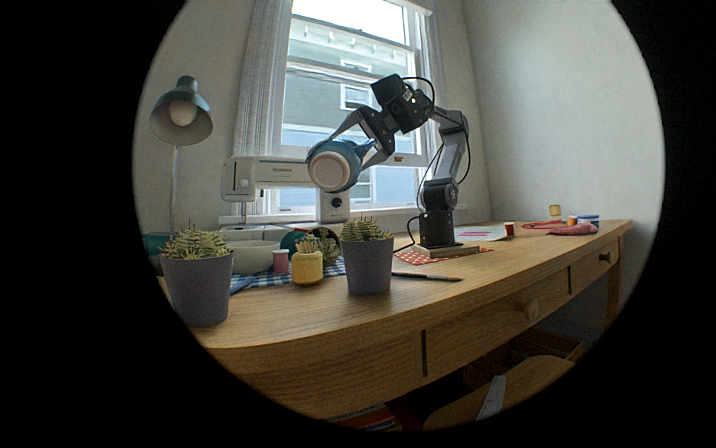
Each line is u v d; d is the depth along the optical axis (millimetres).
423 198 607
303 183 701
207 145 768
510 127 1299
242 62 869
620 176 819
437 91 1332
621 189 813
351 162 271
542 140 1130
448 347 322
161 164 681
